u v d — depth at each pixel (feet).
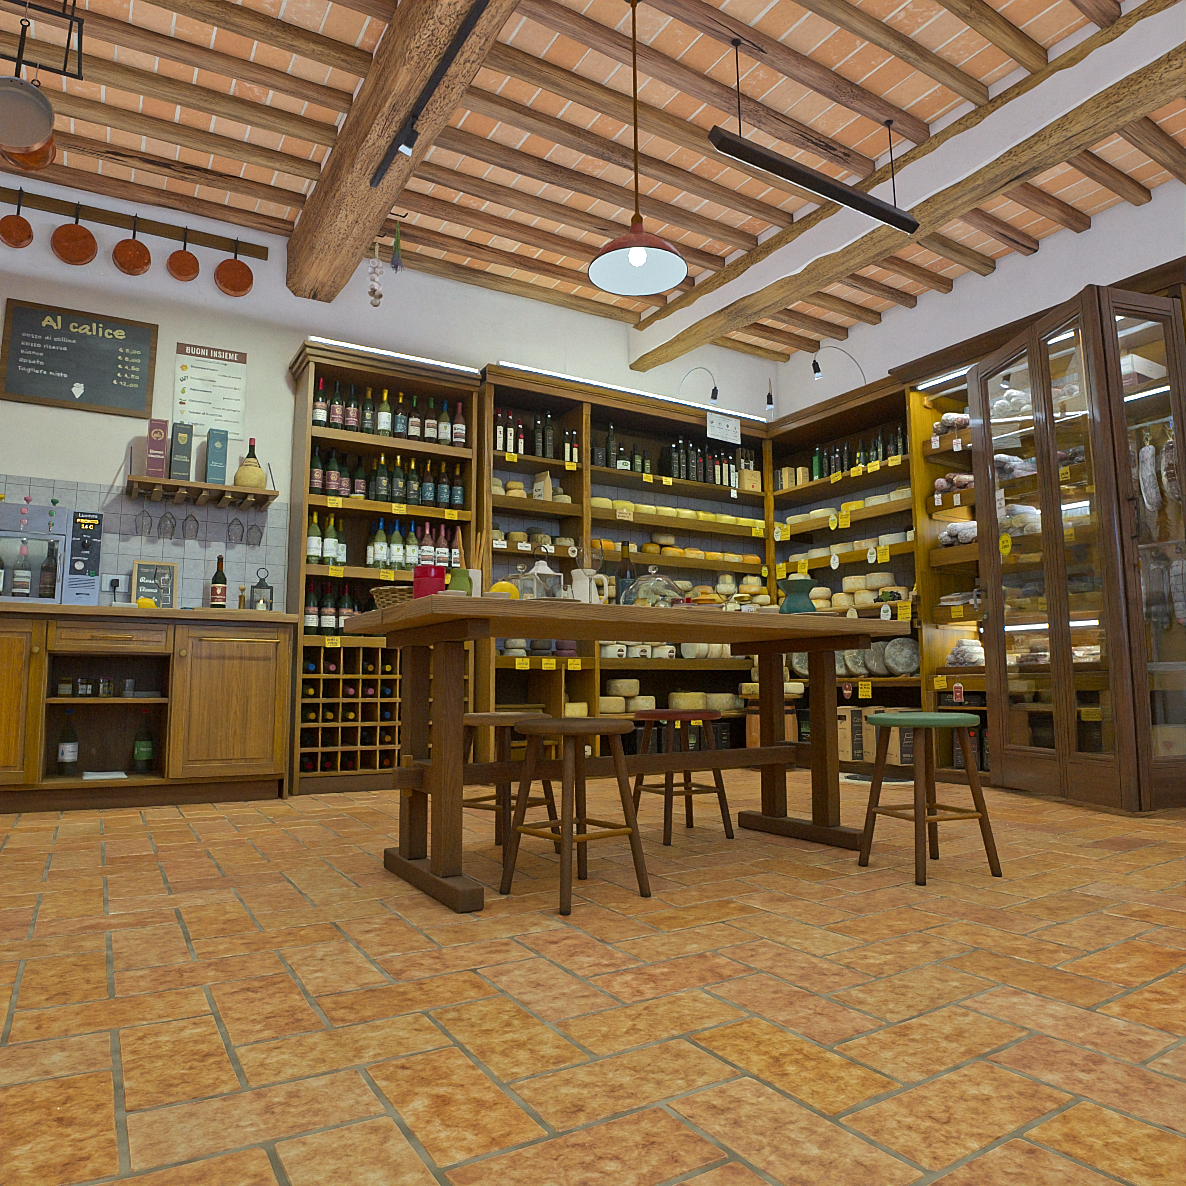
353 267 14.551
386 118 10.635
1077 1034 4.067
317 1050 3.999
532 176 13.478
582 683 16.737
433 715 7.242
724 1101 3.502
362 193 12.278
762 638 9.852
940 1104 3.421
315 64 11.173
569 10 10.269
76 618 11.852
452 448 15.679
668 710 10.307
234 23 10.116
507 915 6.492
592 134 12.726
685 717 9.593
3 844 9.066
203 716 12.563
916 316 18.193
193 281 14.582
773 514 19.806
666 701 18.948
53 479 13.129
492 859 8.642
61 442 13.257
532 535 16.736
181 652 12.385
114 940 5.686
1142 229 14.072
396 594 7.904
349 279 15.025
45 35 10.410
